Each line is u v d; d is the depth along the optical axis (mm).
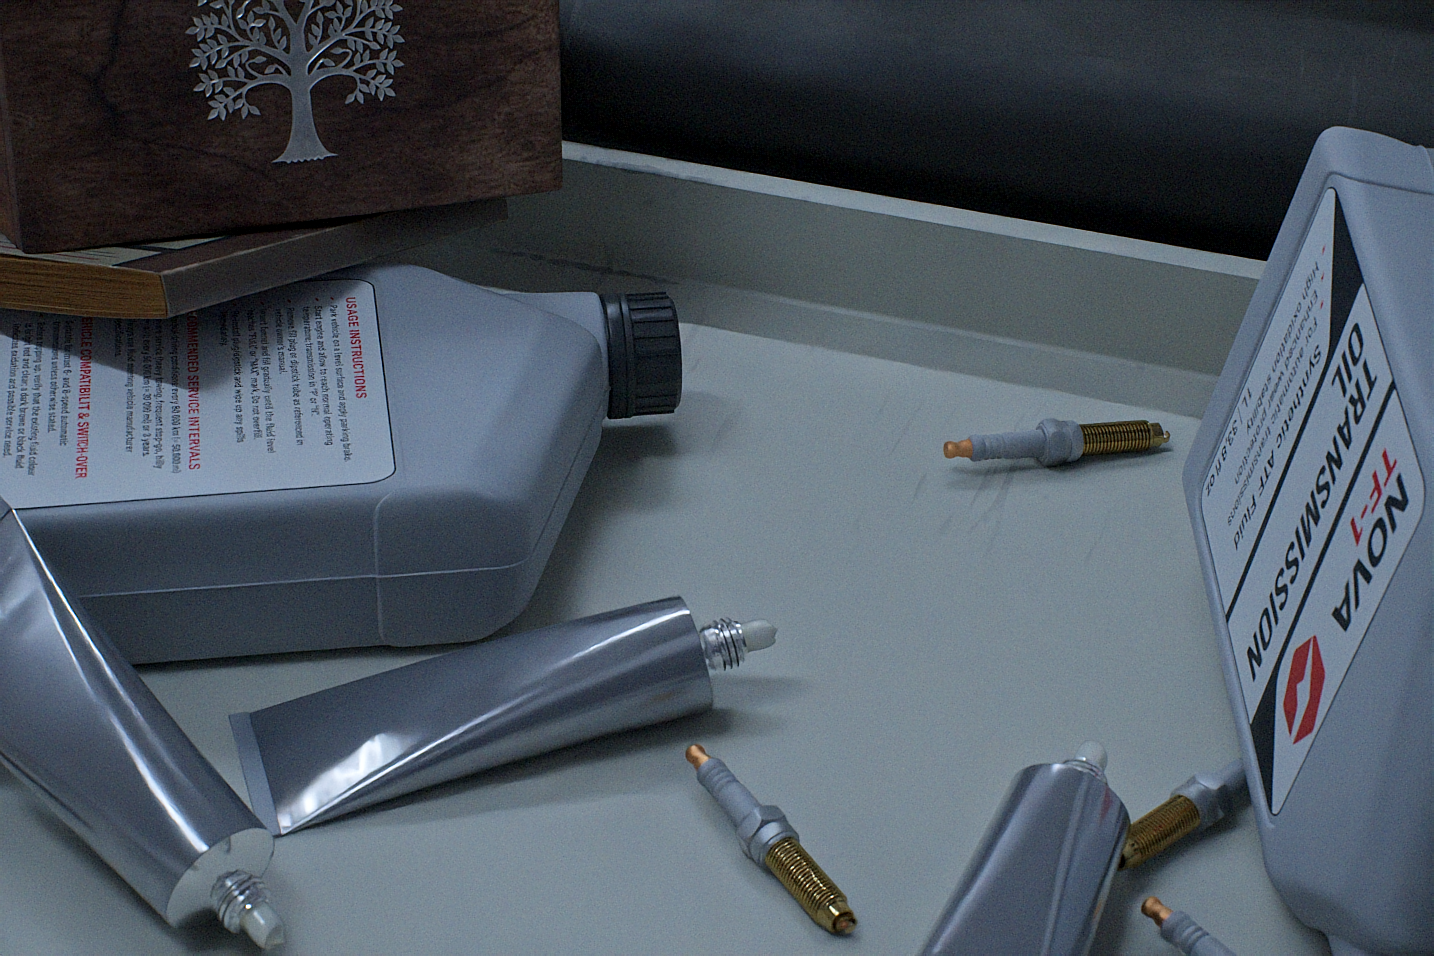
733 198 1022
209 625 847
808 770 826
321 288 924
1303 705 767
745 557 910
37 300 876
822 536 920
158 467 838
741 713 846
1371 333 761
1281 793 773
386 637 859
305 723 829
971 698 854
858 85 1016
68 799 764
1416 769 696
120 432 853
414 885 783
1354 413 764
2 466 837
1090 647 876
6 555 807
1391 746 703
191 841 745
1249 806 817
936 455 959
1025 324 1014
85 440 849
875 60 1017
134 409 863
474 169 931
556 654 823
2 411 861
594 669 818
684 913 776
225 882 751
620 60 1037
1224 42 1021
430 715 815
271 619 850
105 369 881
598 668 818
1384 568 726
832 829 805
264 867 767
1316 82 997
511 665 823
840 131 1021
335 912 773
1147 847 788
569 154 1035
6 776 816
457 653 833
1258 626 812
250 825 754
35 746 774
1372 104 986
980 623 884
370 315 911
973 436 945
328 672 857
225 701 845
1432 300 764
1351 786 722
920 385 994
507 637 835
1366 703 721
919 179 1022
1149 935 773
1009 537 922
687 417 974
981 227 999
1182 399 991
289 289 923
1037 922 739
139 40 872
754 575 902
